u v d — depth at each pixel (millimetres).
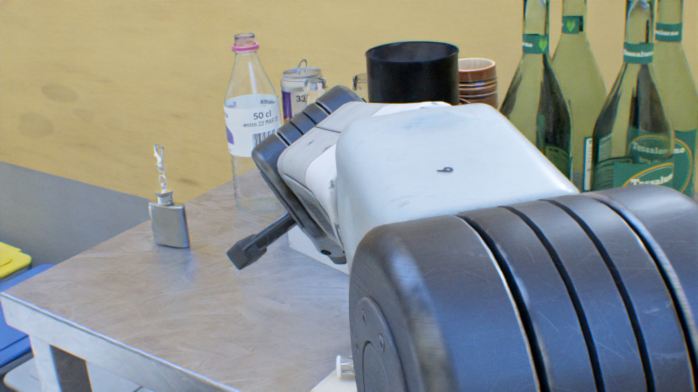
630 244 210
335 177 322
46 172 1889
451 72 888
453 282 200
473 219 226
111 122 1685
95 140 1737
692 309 200
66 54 1698
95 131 1727
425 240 213
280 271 893
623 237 212
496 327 193
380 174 280
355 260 245
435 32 1183
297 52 1341
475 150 290
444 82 883
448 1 1154
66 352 909
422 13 1184
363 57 1270
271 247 950
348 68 1293
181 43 1489
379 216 267
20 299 870
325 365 724
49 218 1946
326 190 326
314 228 501
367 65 906
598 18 1039
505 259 207
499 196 261
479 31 1142
